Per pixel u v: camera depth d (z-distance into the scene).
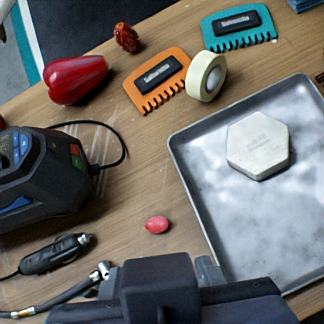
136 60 0.517
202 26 0.496
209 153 0.429
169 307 0.153
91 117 0.504
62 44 1.225
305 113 0.411
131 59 0.520
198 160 0.430
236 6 0.500
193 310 0.154
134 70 0.511
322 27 0.447
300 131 0.405
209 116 0.424
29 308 0.417
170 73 0.476
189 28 0.510
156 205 0.429
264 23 0.468
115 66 0.524
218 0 0.514
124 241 0.425
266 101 0.428
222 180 0.413
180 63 0.484
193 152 0.436
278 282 0.356
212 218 0.401
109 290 0.233
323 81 0.421
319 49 0.437
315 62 0.433
